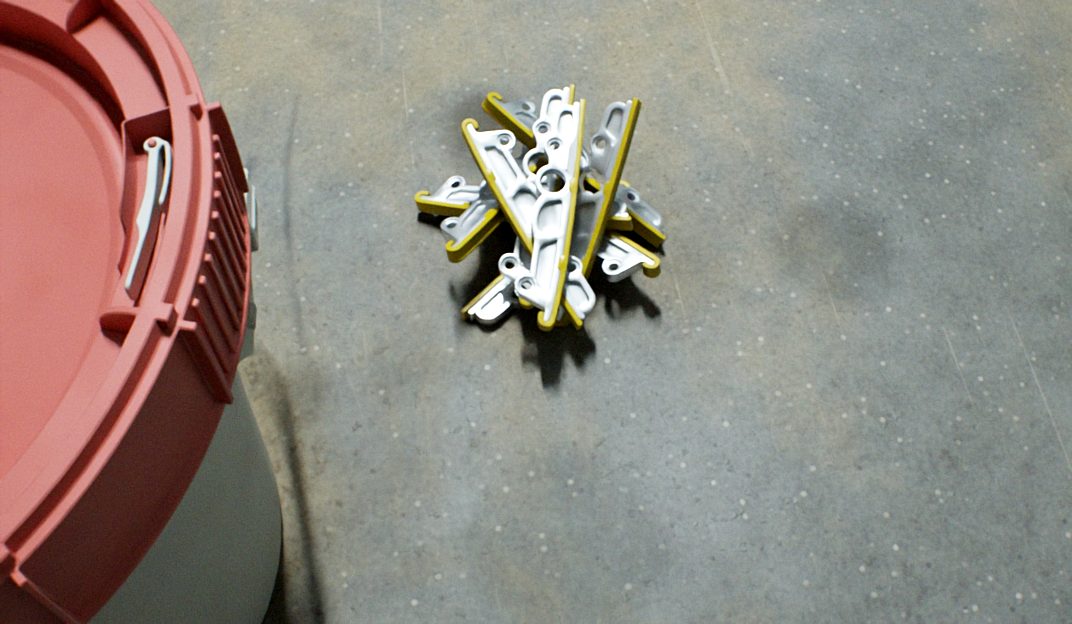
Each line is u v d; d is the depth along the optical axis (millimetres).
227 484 426
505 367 599
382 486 560
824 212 660
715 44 737
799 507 556
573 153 597
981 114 708
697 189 668
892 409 587
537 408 586
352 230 648
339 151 681
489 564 538
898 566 538
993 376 598
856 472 566
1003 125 704
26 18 387
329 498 555
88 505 275
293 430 576
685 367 600
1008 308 624
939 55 738
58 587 279
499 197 597
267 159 677
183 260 308
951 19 759
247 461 459
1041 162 687
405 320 614
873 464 569
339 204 658
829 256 642
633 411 585
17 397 317
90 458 275
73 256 346
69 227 352
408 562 538
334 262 635
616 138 598
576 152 597
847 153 686
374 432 576
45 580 272
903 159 684
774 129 696
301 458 567
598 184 631
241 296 354
